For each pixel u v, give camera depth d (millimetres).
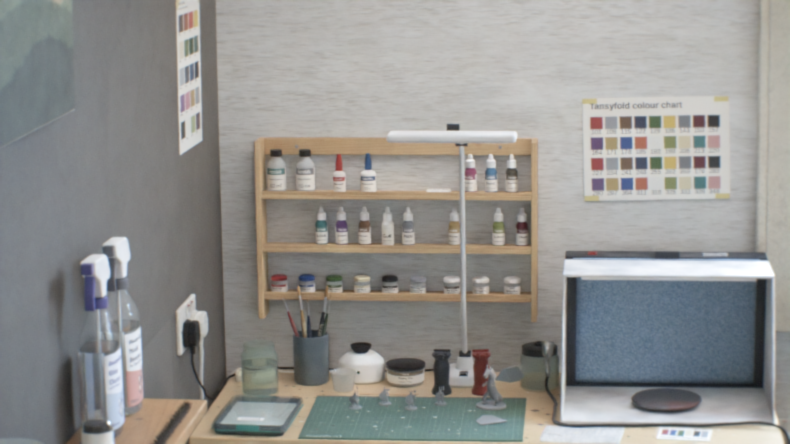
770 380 3784
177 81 3704
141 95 3415
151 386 3505
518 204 4076
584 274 3811
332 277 4103
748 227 4035
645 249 4067
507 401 3912
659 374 3980
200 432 3739
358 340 4169
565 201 4065
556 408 3827
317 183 4112
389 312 4150
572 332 3974
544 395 3961
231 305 4183
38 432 2794
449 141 3658
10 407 2658
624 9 3975
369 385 4053
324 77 4067
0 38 2522
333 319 4166
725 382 3972
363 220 4077
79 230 3016
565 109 4027
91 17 3068
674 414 3784
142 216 3434
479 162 4068
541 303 4112
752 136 3997
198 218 3913
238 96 4093
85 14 3032
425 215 4101
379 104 4066
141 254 3429
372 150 4074
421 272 4126
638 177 4036
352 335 4168
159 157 3562
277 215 4134
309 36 4053
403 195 4038
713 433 3683
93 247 3101
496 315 4127
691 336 3957
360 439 3682
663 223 4052
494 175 4029
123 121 3289
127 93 3313
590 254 3986
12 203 2665
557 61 4010
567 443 3642
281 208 4130
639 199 4045
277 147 4093
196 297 3899
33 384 2770
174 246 3695
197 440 3711
